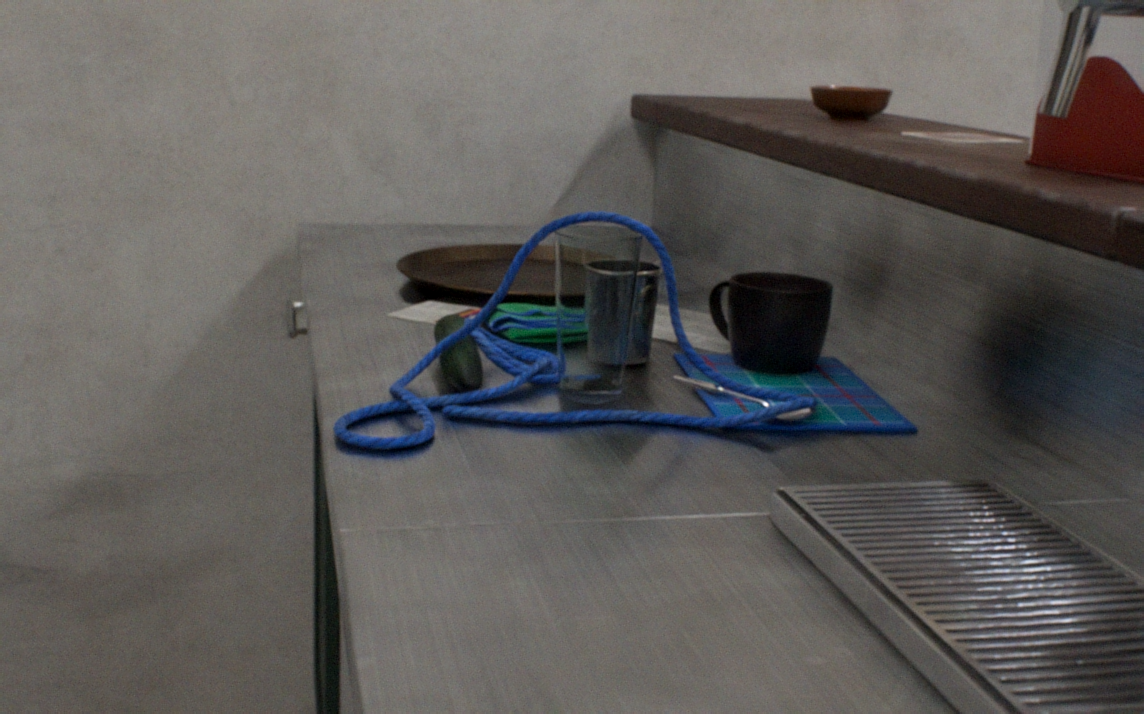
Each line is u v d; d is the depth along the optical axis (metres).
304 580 2.272
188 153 2.059
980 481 0.925
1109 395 1.006
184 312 2.118
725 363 1.310
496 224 2.185
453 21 2.091
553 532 0.869
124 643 2.235
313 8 2.043
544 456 1.020
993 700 0.624
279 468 2.214
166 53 2.017
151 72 2.019
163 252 2.089
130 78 2.015
